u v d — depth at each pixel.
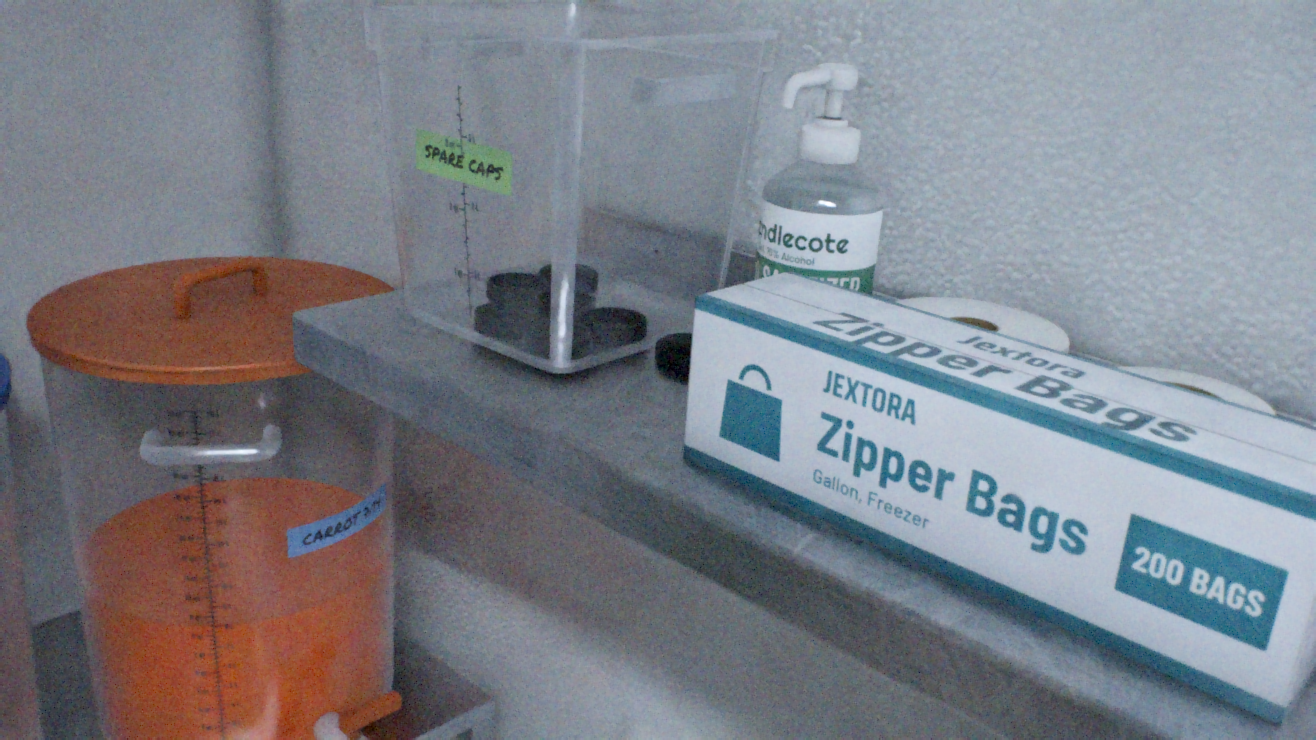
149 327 0.910
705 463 0.591
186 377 0.844
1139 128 0.639
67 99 1.095
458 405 0.666
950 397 0.487
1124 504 0.446
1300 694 0.439
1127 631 0.457
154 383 0.844
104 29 1.101
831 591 0.507
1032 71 0.672
